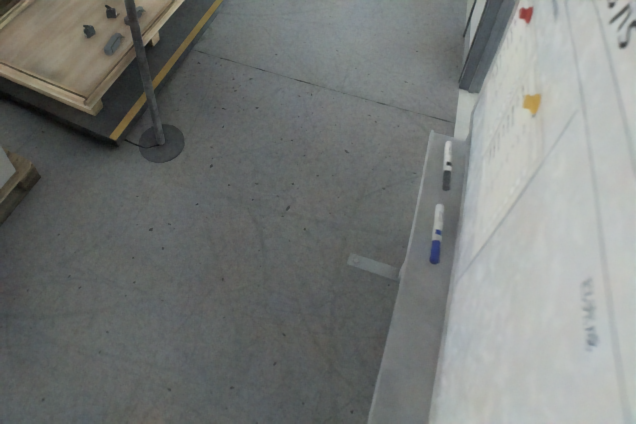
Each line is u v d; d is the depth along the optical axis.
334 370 1.411
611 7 0.440
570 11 0.569
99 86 2.189
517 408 0.385
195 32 2.713
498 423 0.412
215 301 1.613
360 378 1.386
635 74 0.360
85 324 1.537
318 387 1.371
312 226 1.848
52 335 1.501
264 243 1.795
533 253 0.473
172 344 1.490
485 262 0.637
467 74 2.340
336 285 1.648
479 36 2.188
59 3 2.762
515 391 0.400
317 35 2.784
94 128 2.173
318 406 1.326
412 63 2.576
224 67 2.591
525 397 0.378
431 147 1.038
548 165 0.511
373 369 1.406
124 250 1.772
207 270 1.710
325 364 1.428
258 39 2.768
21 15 2.676
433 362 0.687
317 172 2.053
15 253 1.743
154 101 1.999
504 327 0.481
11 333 1.498
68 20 2.632
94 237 1.813
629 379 0.257
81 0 2.781
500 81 0.886
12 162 1.960
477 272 0.659
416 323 0.740
